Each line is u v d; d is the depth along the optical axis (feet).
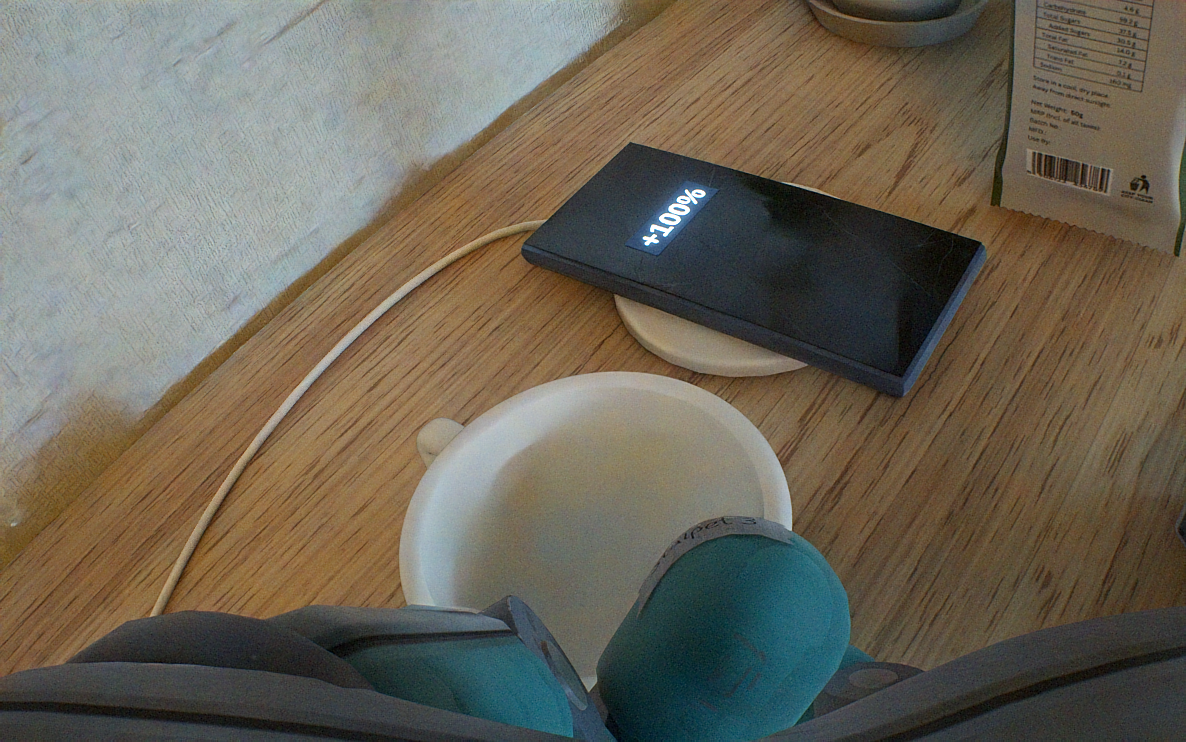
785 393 1.034
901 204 1.213
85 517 1.081
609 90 1.516
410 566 0.731
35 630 0.973
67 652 0.946
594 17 1.625
